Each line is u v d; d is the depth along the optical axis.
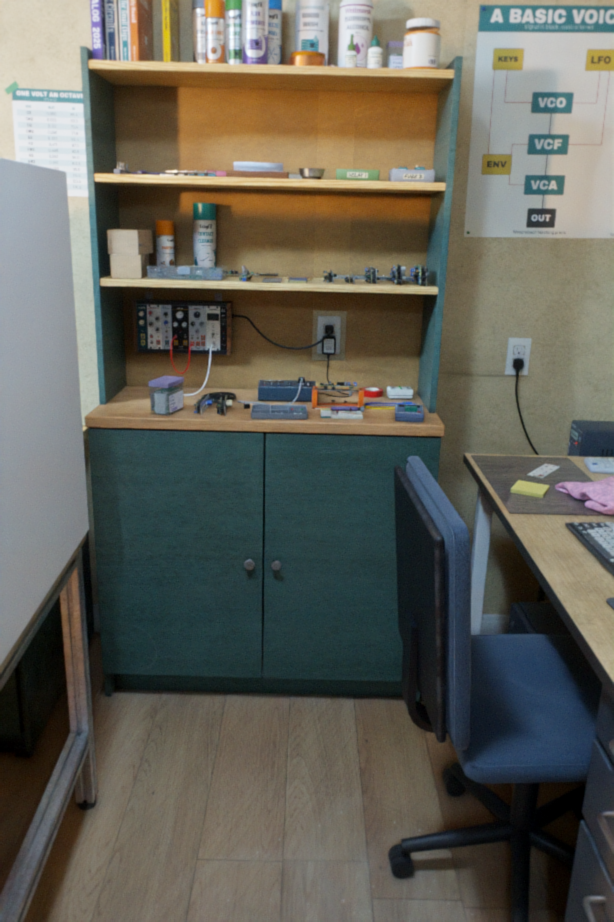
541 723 1.472
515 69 2.139
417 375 2.376
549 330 2.353
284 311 2.321
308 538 2.125
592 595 1.378
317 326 2.354
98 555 2.144
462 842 1.679
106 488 2.085
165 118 2.164
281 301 2.312
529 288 2.316
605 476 2.039
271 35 2.003
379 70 1.898
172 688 2.338
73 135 2.197
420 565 1.408
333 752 2.087
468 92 2.158
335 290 2.057
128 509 2.103
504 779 1.369
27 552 1.296
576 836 1.822
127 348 2.357
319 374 2.377
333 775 2.001
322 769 2.022
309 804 1.900
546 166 2.214
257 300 2.312
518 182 2.227
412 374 2.375
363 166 2.198
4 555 1.190
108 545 2.135
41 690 2.077
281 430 2.029
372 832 1.818
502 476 2.007
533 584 2.607
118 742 2.105
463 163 2.214
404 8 2.098
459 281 2.312
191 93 2.145
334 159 2.193
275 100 2.149
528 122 2.179
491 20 2.104
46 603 1.476
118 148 2.188
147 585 2.170
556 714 1.510
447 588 1.306
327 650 2.228
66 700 2.280
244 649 2.229
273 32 2.003
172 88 2.141
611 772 1.187
